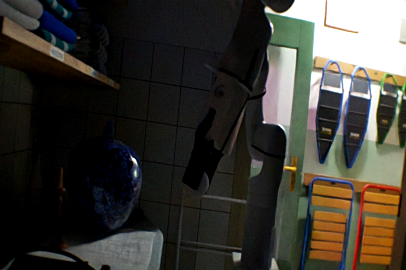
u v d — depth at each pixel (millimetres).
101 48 1469
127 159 1301
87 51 1298
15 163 1442
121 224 1348
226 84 692
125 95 1853
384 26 3263
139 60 1851
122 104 1854
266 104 3226
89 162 1251
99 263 1071
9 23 587
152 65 1855
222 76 700
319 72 3242
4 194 1356
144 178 1873
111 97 1850
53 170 1846
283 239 3137
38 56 833
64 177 1850
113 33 1839
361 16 3247
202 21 1861
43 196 1820
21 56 876
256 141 1121
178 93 1868
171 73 1862
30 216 1378
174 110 1870
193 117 1876
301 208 3277
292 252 3162
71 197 1299
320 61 3221
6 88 1297
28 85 1505
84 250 1147
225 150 729
